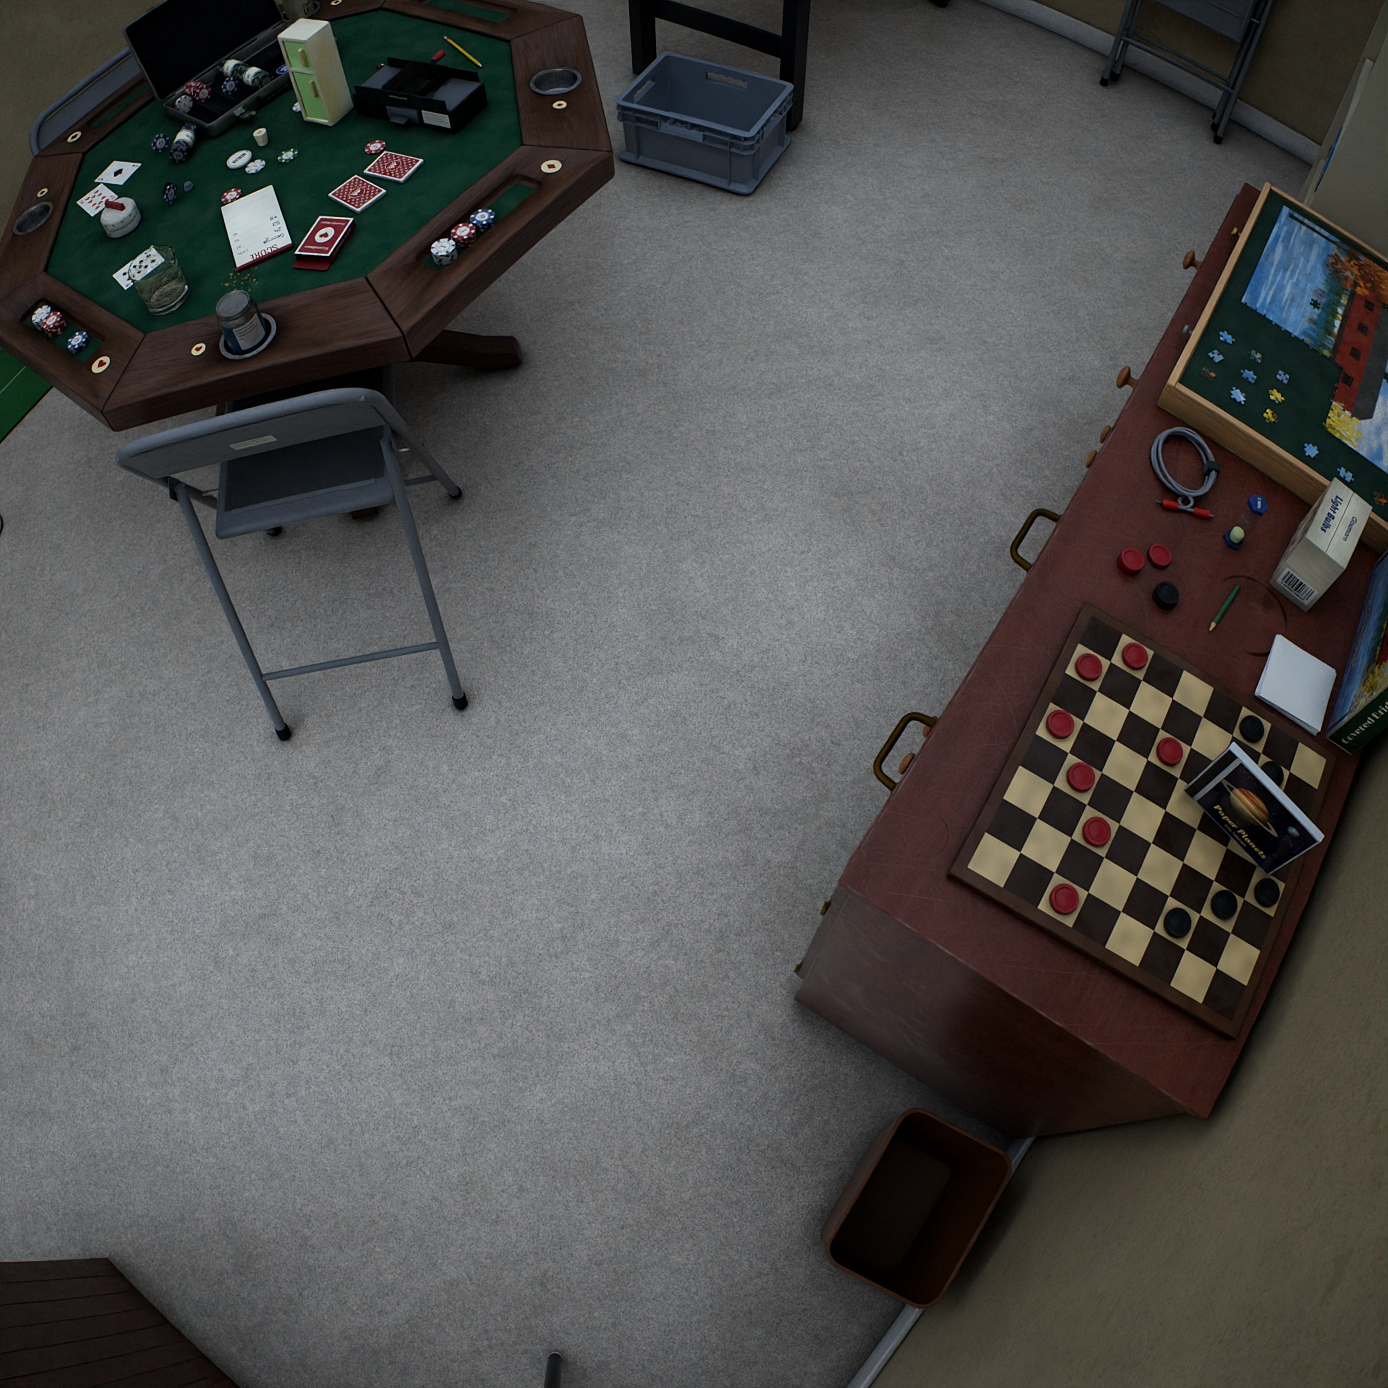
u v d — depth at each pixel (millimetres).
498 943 1916
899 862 1121
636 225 2615
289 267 1577
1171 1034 1038
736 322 2471
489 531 2251
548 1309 1660
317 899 1949
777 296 2504
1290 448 1279
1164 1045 1034
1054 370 2413
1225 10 2457
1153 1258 929
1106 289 2529
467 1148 1772
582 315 2489
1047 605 1236
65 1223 1688
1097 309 2499
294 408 1419
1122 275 2553
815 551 2218
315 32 1549
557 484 2294
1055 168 2729
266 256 1582
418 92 1645
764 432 2339
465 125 1709
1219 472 1294
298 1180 1744
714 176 2652
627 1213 1727
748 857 1972
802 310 2485
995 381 2397
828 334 2453
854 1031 1784
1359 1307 543
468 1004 1873
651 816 2005
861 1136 1772
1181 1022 1042
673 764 2044
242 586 2217
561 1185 1747
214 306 1552
